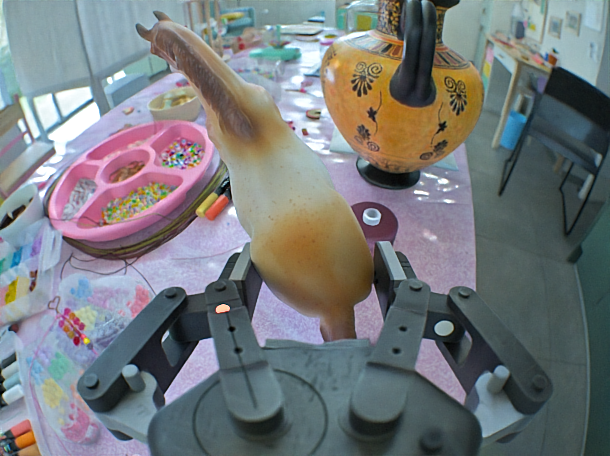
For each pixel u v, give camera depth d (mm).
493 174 1678
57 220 329
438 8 212
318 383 71
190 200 387
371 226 254
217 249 330
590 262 940
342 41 284
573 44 1250
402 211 364
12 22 913
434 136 267
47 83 1260
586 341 852
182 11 1497
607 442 364
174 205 367
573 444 553
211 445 53
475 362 80
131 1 1101
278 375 73
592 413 583
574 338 882
